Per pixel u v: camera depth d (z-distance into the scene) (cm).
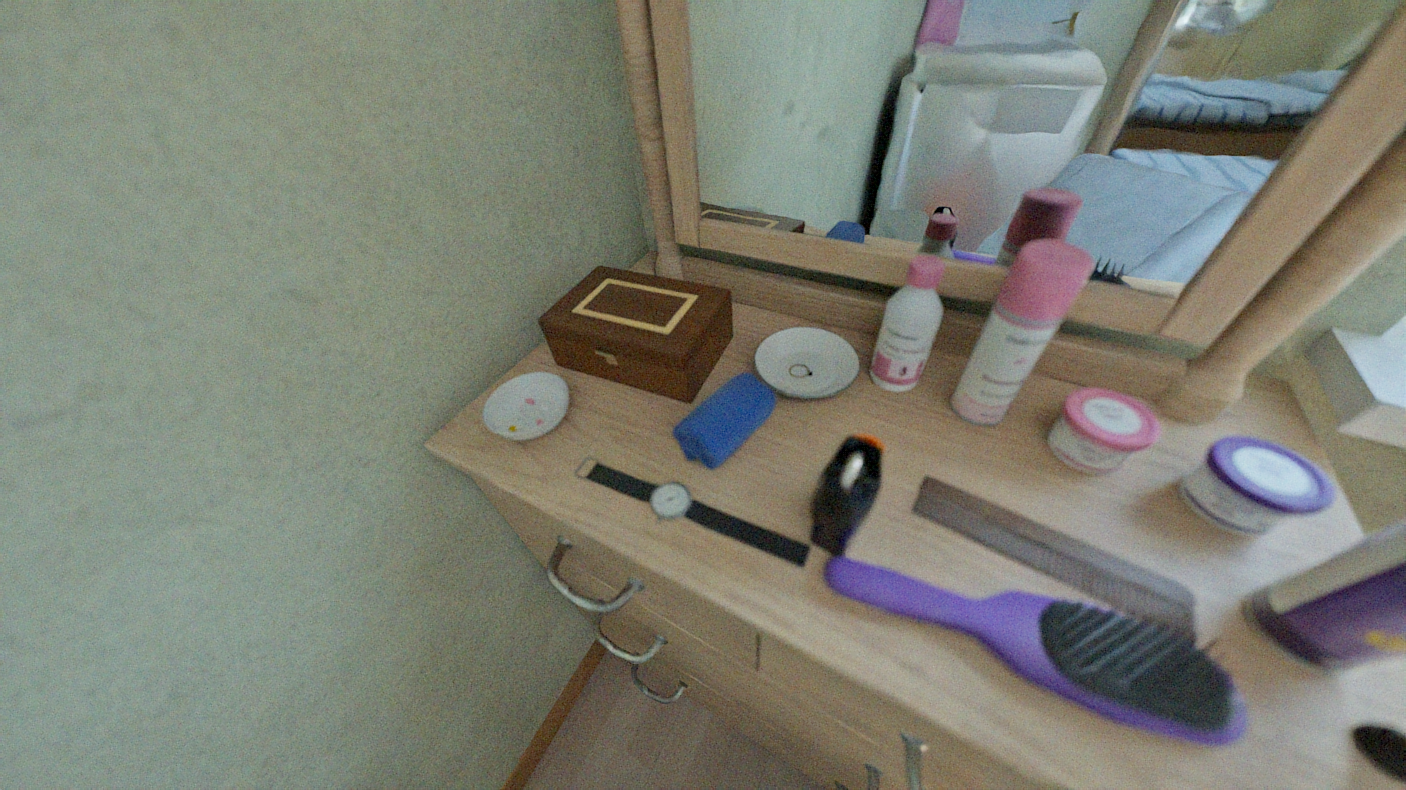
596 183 59.3
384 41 35.0
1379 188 27.1
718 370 49.7
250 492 35.7
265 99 30.2
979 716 26.4
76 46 23.5
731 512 37.2
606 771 86.8
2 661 27.2
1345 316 39.1
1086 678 25.2
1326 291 30.9
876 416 43.3
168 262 28.5
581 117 54.0
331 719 47.7
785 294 54.0
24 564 26.9
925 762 37.1
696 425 37.2
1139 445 33.5
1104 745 25.1
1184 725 24.0
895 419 42.8
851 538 32.0
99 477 28.5
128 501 29.9
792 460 40.4
